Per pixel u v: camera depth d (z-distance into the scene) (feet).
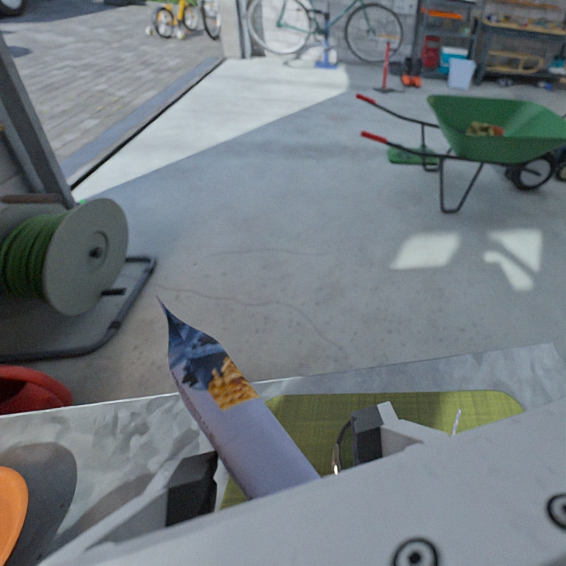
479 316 4.438
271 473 0.303
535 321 4.490
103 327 3.647
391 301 4.453
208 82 10.582
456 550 0.172
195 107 8.848
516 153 5.949
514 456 0.235
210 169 6.502
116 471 0.823
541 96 14.731
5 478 0.750
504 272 5.198
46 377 2.623
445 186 7.153
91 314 3.751
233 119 8.543
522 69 15.974
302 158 7.343
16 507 0.728
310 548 0.182
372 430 0.341
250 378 3.412
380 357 3.783
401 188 6.852
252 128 8.256
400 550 0.175
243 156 7.078
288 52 12.351
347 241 5.314
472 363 1.185
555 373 1.195
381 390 1.067
